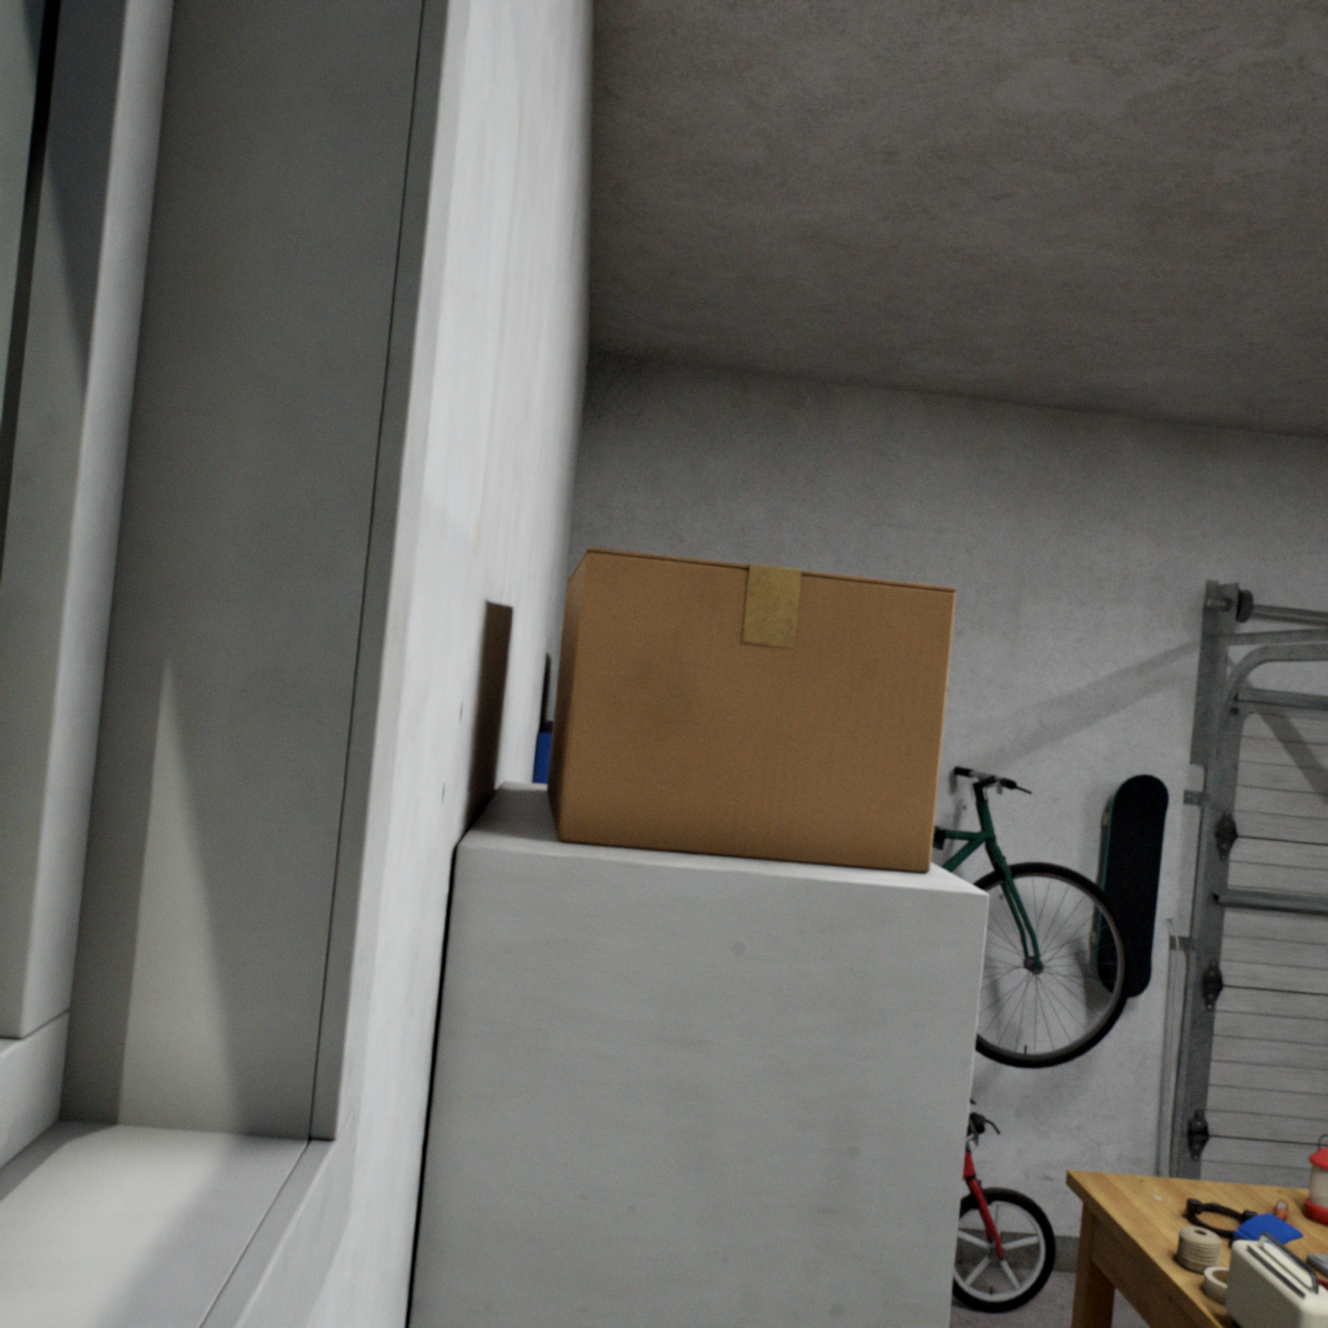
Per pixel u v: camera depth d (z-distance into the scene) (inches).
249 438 20.61
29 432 18.68
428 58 20.82
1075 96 89.71
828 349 161.66
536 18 42.32
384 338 20.75
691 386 177.24
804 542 178.07
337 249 20.71
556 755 53.54
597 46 89.45
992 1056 165.29
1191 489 181.42
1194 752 180.83
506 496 49.98
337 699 20.68
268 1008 20.59
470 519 36.89
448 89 21.45
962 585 179.38
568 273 86.32
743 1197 41.77
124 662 20.48
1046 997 179.80
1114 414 180.49
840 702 45.19
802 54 87.68
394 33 20.79
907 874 45.08
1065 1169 179.83
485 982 41.31
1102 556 180.60
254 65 20.65
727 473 177.48
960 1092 42.22
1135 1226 111.29
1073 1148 179.92
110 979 20.44
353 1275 27.75
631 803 44.36
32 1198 17.56
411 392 20.81
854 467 178.55
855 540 178.50
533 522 72.57
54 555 18.70
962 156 101.29
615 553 44.35
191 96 20.59
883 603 45.37
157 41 20.01
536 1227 41.37
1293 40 79.75
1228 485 181.75
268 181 20.65
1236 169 98.68
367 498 20.72
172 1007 20.50
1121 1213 113.94
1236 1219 115.26
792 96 94.01
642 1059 41.60
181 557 20.54
